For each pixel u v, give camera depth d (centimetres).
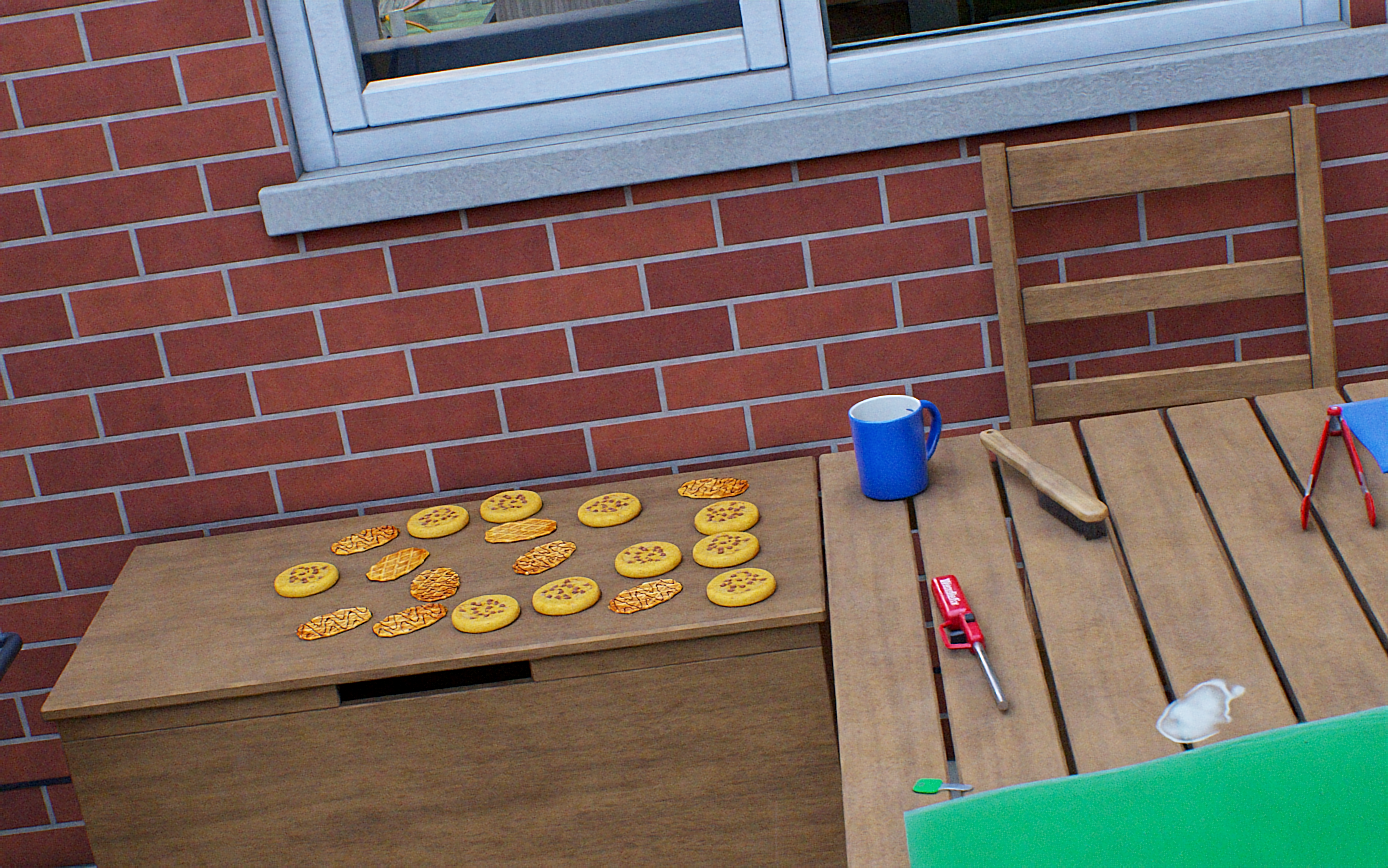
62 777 358.5
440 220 325.0
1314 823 175.0
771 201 322.7
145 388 335.2
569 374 332.7
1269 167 308.4
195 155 322.6
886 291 326.9
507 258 326.7
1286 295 312.3
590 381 333.0
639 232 324.8
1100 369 330.2
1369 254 323.1
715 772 297.2
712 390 333.0
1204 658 218.4
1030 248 324.1
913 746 211.7
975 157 319.7
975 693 219.0
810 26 318.4
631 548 308.7
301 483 339.9
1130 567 238.9
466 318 330.1
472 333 330.9
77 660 306.7
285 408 335.7
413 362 332.7
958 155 319.7
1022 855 179.4
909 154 319.8
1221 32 317.1
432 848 302.3
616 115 323.6
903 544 251.8
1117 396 317.8
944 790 203.9
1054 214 322.3
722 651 291.0
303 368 333.5
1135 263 324.5
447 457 337.8
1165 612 228.1
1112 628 226.7
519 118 324.1
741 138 316.8
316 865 303.7
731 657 291.4
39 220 326.6
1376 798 175.3
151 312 331.1
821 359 330.8
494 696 294.1
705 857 301.7
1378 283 324.6
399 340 331.5
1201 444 264.1
